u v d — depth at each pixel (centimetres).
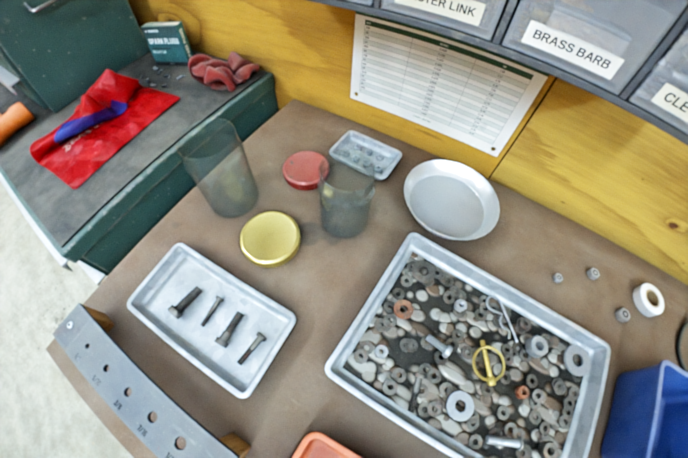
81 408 94.4
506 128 37.8
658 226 33.5
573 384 28.7
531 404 27.7
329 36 41.8
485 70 33.3
